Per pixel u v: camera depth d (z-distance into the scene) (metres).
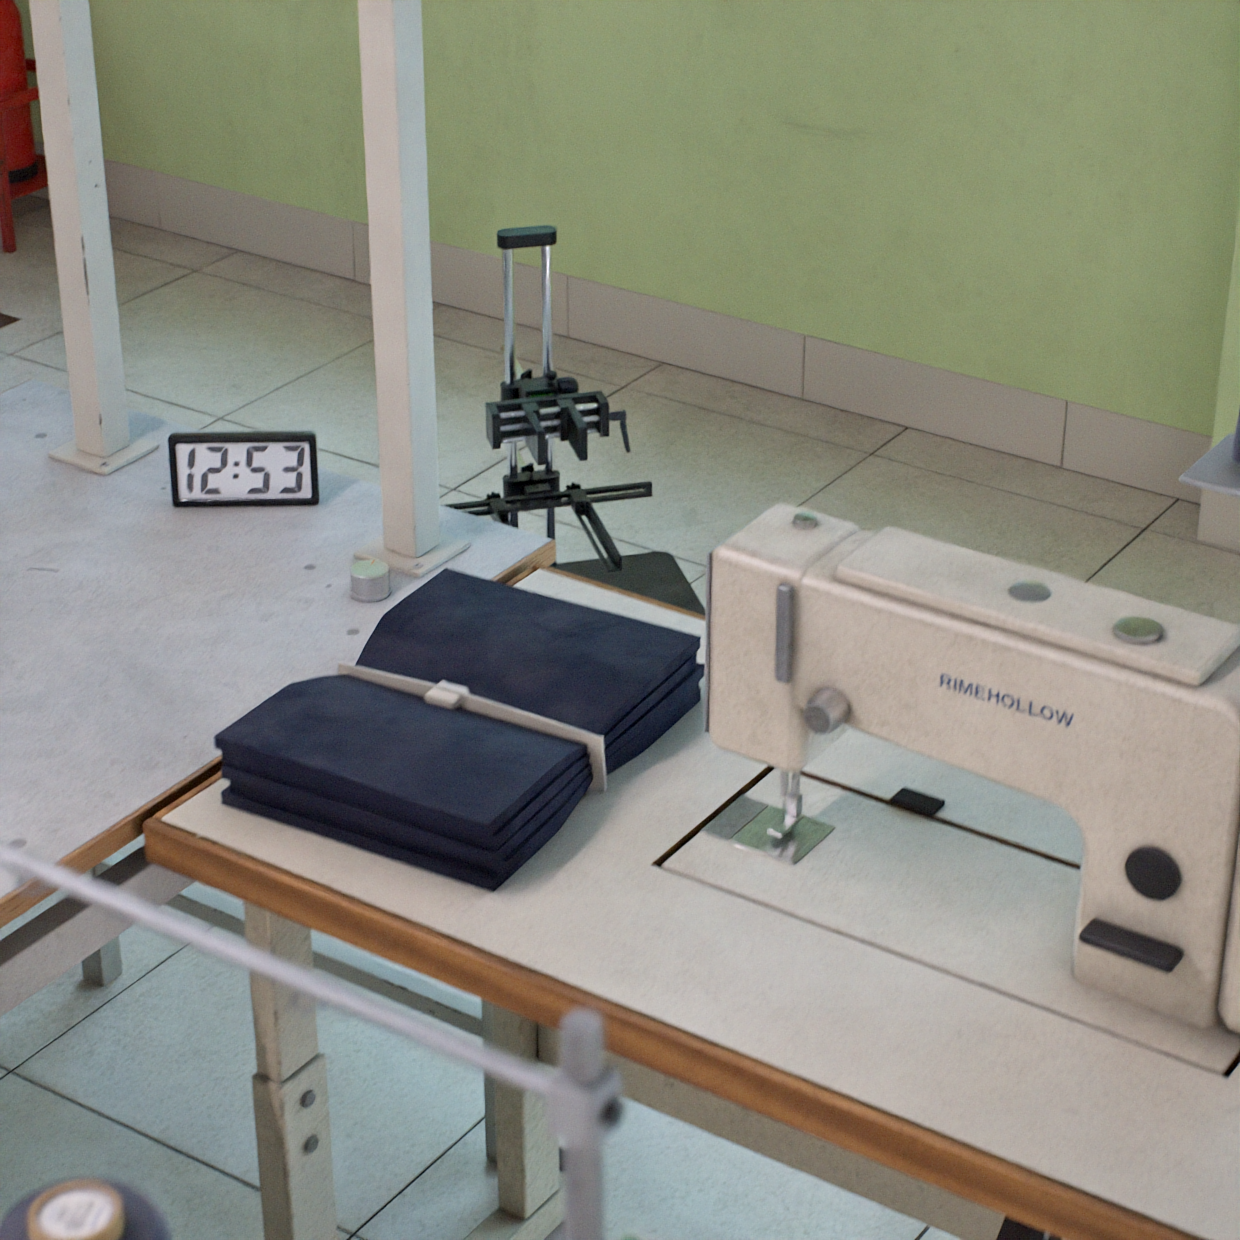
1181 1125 1.880
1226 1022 1.951
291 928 2.326
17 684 2.401
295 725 2.218
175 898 3.135
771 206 4.680
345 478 2.770
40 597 2.543
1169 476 4.453
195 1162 2.996
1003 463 4.576
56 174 2.665
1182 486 4.447
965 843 2.188
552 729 2.250
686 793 2.251
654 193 4.807
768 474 4.533
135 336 5.032
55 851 2.170
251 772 2.204
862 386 4.718
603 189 4.865
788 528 2.075
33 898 2.140
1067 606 1.951
